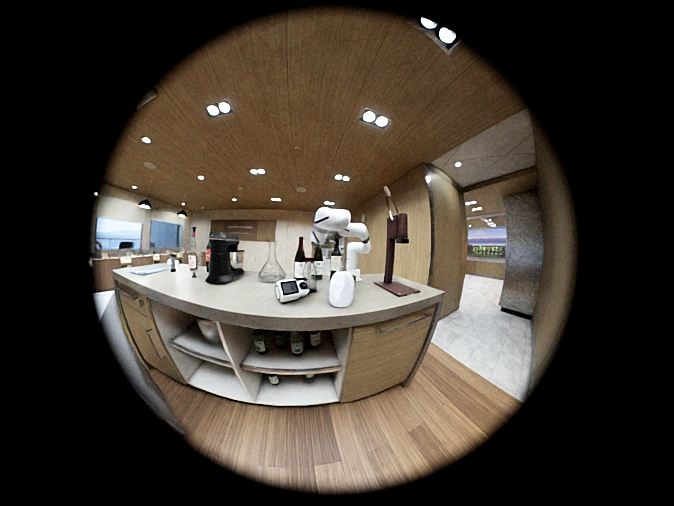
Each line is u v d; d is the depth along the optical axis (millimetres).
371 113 699
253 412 276
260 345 466
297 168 1669
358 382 427
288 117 739
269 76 302
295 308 398
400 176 1662
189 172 1051
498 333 578
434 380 491
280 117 723
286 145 1138
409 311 449
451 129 554
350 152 1292
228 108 451
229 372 442
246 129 760
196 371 300
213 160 1046
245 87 325
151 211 1169
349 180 2026
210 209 3162
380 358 446
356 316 388
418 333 501
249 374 386
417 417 250
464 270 1538
